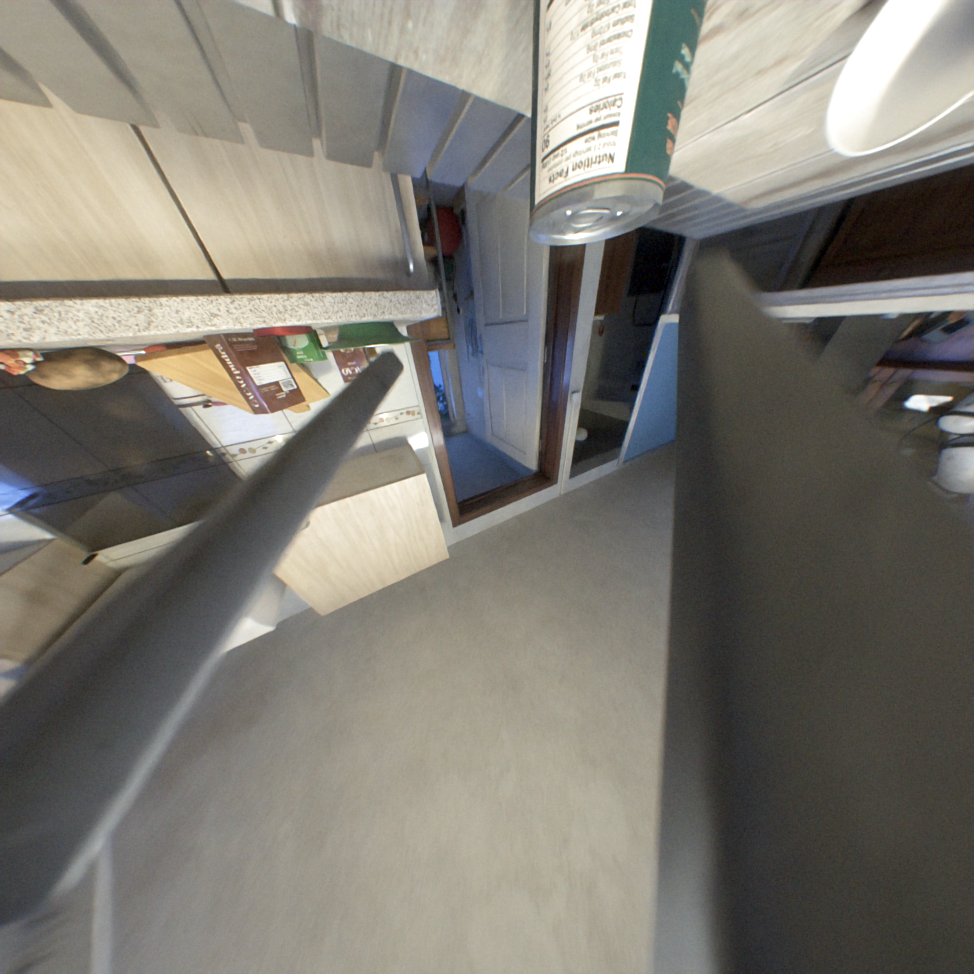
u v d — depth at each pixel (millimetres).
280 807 707
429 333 1449
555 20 77
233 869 622
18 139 201
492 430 2243
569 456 1745
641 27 70
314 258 324
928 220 1066
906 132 125
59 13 102
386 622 1169
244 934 549
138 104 143
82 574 701
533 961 506
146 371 617
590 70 77
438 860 618
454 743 802
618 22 71
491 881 588
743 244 1536
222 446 769
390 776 748
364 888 590
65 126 208
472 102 163
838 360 1073
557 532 1601
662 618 1093
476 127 184
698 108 179
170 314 265
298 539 741
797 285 1413
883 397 1365
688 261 955
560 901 560
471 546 1551
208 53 132
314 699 927
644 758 742
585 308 1195
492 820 666
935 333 1131
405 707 891
